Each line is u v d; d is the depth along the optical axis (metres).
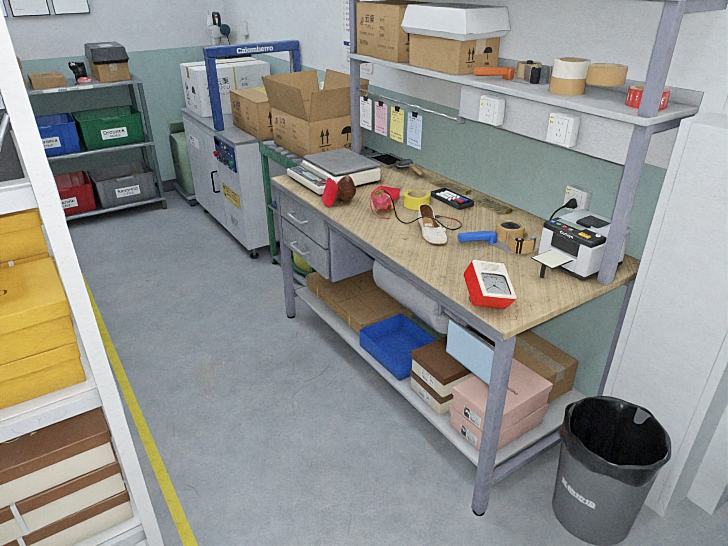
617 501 1.670
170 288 3.249
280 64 3.708
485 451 1.748
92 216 4.184
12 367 0.983
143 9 3.966
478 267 1.573
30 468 1.084
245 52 3.226
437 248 1.933
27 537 1.148
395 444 2.187
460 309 1.623
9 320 0.945
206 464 2.107
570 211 2.038
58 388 1.052
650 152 1.720
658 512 1.899
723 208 1.443
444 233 1.977
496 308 1.597
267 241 3.525
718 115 1.504
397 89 2.710
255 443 2.197
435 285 1.713
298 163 2.791
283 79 3.000
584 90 1.712
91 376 1.089
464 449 1.941
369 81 2.892
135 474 1.167
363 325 2.485
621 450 1.858
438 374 2.007
